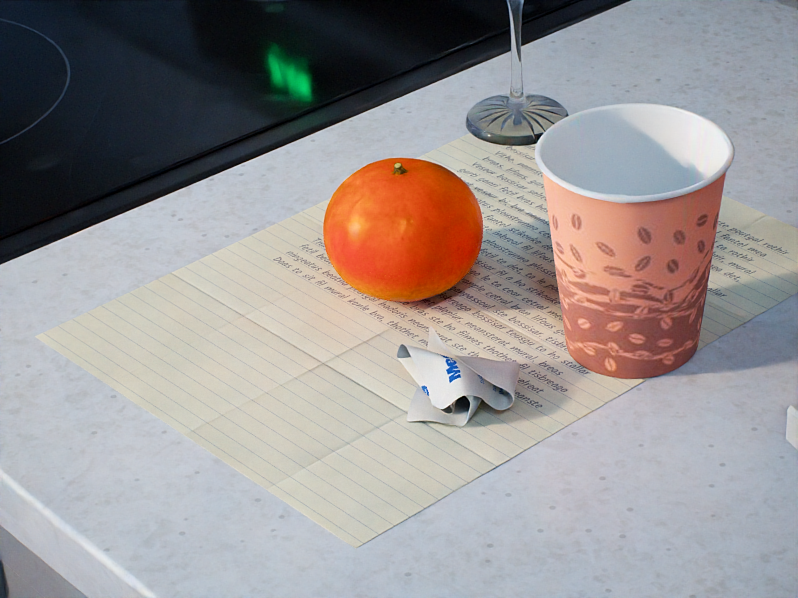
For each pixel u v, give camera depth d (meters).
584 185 0.996
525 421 0.956
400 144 1.162
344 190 1.020
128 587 0.882
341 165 1.146
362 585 0.871
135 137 1.180
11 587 1.046
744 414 0.954
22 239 1.102
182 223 1.105
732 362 0.987
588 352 0.979
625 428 0.950
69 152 1.169
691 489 0.913
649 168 0.998
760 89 1.197
